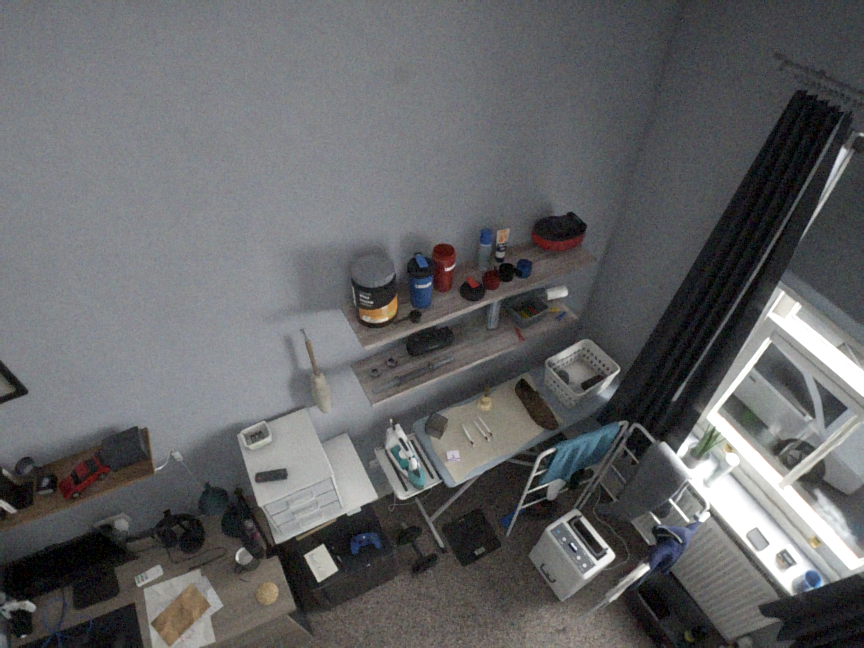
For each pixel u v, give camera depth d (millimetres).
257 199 1286
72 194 1036
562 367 2473
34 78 848
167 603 1815
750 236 1426
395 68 1220
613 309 2397
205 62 999
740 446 2072
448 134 1437
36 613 1729
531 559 2633
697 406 1816
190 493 2021
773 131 1236
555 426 2209
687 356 1772
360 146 1327
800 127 1138
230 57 1017
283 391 1865
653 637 2247
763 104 1384
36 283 1121
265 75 1081
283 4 995
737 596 2029
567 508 2876
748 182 1376
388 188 1468
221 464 1987
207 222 1258
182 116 1051
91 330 1289
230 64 1028
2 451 1387
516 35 1311
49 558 1546
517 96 1457
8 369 1222
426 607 2489
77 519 1780
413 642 2365
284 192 1311
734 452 2088
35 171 961
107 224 1125
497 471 3052
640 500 2137
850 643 1400
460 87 1346
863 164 1208
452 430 2239
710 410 2151
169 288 1331
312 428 1894
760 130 1425
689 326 1709
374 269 1507
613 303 2382
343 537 2274
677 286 1974
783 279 1560
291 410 1967
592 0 1338
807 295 1496
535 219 1890
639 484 2123
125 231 1160
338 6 1051
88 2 813
